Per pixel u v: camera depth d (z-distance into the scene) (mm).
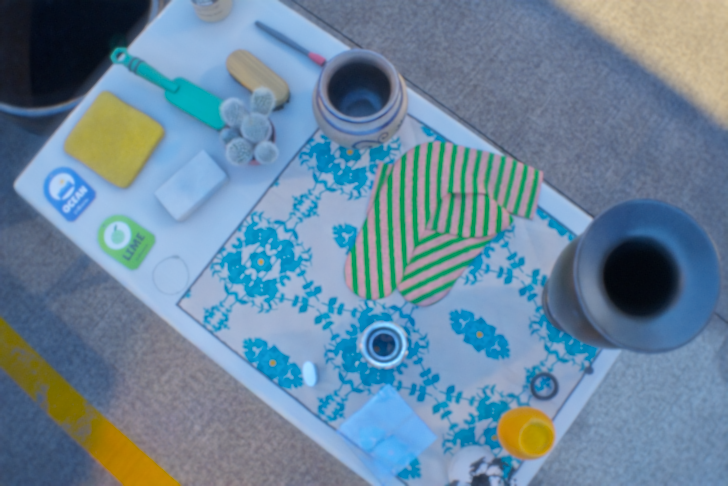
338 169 1054
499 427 903
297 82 1086
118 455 1668
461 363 993
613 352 991
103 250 1036
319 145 1063
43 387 1705
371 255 1024
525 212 1031
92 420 1687
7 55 1450
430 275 1015
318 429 979
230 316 1013
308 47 1097
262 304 1016
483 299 1010
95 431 1681
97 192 1057
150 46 1105
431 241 1025
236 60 1055
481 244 1022
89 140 1057
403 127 1066
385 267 1019
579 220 1032
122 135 1058
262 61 1094
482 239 1025
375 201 1037
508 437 855
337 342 1002
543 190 1042
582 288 713
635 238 747
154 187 1056
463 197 1031
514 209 1032
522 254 1022
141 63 1046
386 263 1021
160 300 1021
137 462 1664
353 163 1056
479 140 1062
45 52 1599
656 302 854
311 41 1100
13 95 1433
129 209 1050
